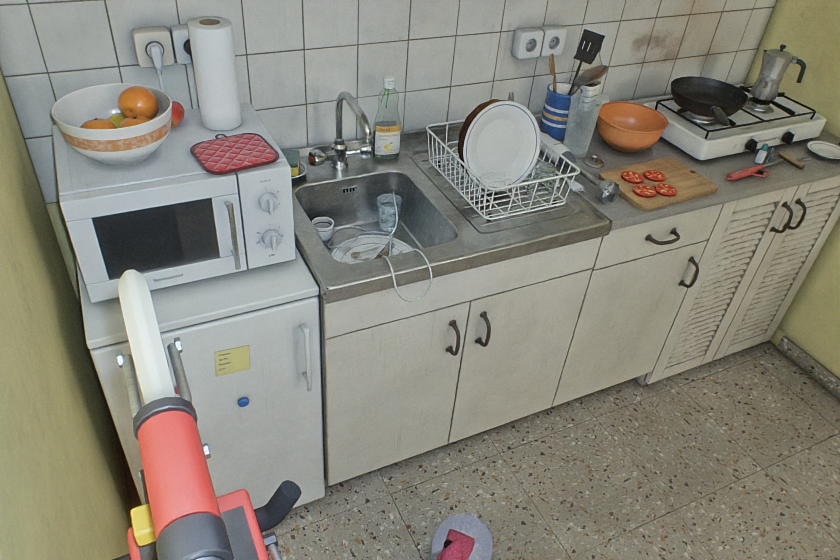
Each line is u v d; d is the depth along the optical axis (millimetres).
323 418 1768
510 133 1753
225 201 1348
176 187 1284
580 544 1946
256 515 605
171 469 444
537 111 2193
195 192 1308
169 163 1339
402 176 1870
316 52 1740
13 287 1010
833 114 2280
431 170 1897
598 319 2023
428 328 1694
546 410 2345
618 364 2248
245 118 1524
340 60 1783
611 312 2031
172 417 479
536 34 1959
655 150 2083
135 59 1557
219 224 1375
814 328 2526
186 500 427
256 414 1619
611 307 2014
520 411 2149
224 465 1681
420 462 2135
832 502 2122
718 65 2442
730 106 2003
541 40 1980
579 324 1993
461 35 1900
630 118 2133
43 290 1297
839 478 2199
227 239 1406
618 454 2214
